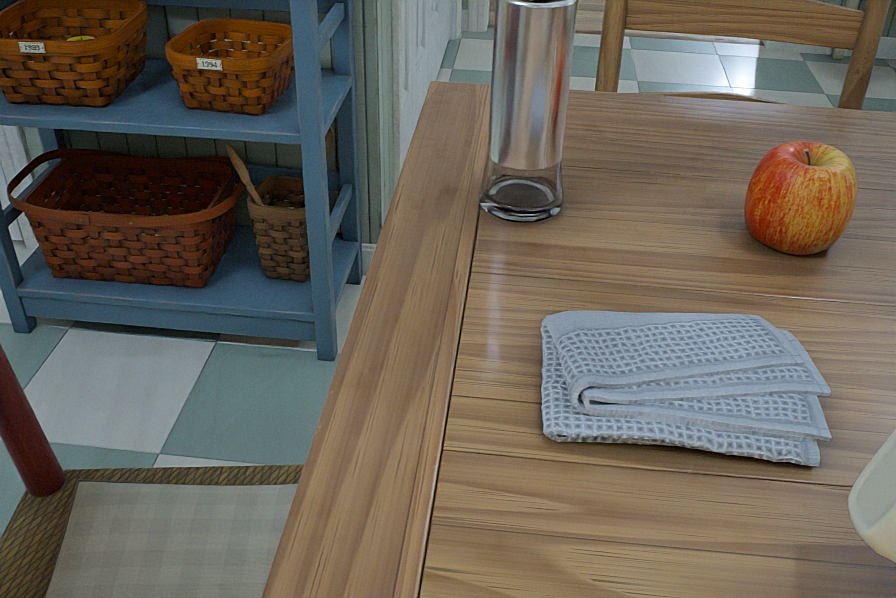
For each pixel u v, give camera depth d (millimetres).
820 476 456
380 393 501
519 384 510
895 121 832
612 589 397
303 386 1635
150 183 1874
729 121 820
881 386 515
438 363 524
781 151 617
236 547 740
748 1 1158
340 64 1621
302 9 1304
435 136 778
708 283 599
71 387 1616
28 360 1675
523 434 477
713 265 618
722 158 756
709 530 425
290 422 1556
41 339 1728
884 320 569
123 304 1669
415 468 455
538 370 521
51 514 803
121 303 1669
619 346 508
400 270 604
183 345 1724
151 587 704
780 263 622
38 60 1427
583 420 469
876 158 765
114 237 1618
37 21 1602
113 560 727
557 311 569
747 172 736
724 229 659
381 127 1768
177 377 1646
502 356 531
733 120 822
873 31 1139
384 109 1786
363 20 1623
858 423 489
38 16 1602
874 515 368
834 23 1154
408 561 407
